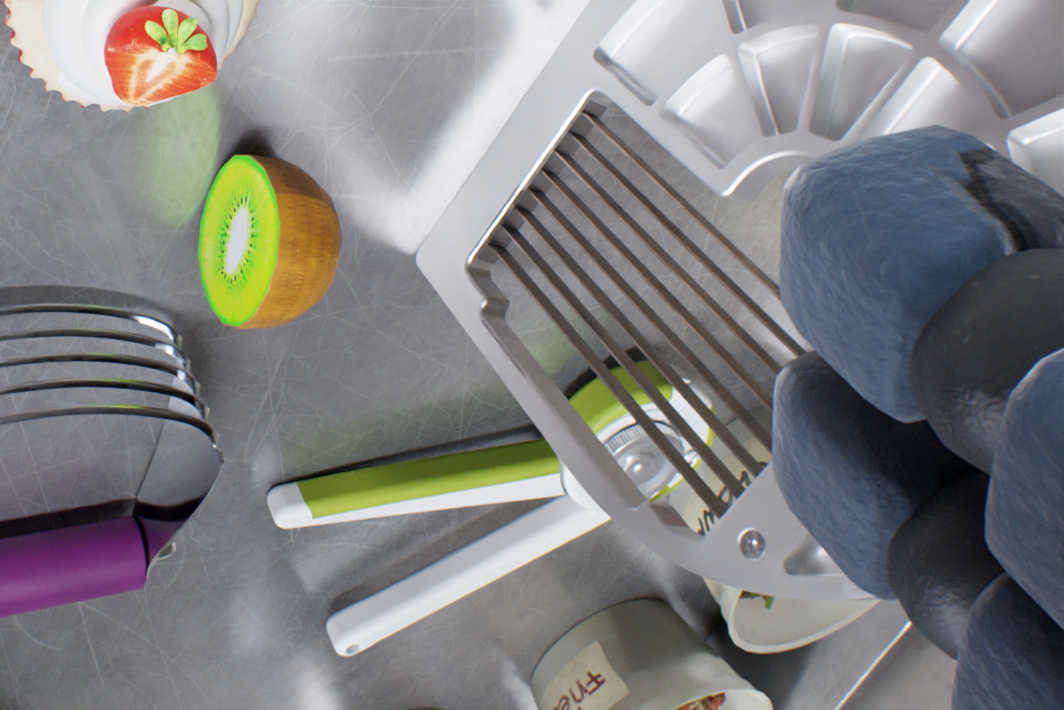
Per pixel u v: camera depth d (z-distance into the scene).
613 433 0.550
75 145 0.406
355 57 0.424
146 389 0.417
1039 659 0.076
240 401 0.500
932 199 0.082
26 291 0.432
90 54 0.322
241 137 0.427
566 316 0.540
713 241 0.546
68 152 0.406
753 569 0.351
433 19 0.427
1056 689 0.075
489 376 0.545
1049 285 0.074
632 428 0.547
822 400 0.095
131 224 0.431
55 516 0.500
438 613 0.638
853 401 0.094
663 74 0.425
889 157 0.086
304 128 0.434
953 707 0.086
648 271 0.413
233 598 0.572
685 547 0.369
